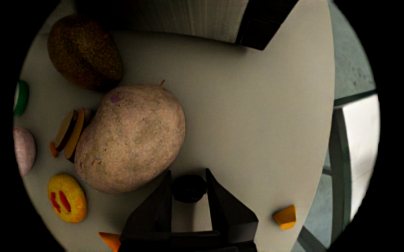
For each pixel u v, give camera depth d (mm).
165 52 171
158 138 102
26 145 147
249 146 161
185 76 168
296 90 161
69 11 120
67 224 169
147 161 100
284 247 152
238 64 166
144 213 93
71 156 133
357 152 143
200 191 136
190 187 137
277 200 156
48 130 177
